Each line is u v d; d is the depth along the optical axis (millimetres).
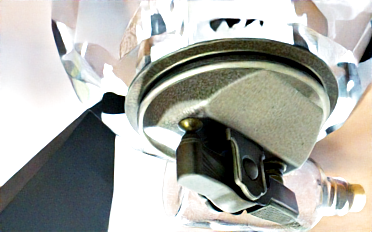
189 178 79
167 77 91
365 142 258
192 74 87
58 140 98
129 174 247
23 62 177
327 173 278
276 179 99
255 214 94
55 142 97
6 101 192
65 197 91
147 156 236
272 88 92
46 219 83
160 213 287
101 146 109
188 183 80
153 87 90
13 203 77
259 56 92
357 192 254
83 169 99
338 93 105
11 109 196
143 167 244
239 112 90
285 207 96
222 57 90
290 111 97
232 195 84
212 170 82
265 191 89
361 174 286
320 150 256
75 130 101
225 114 88
